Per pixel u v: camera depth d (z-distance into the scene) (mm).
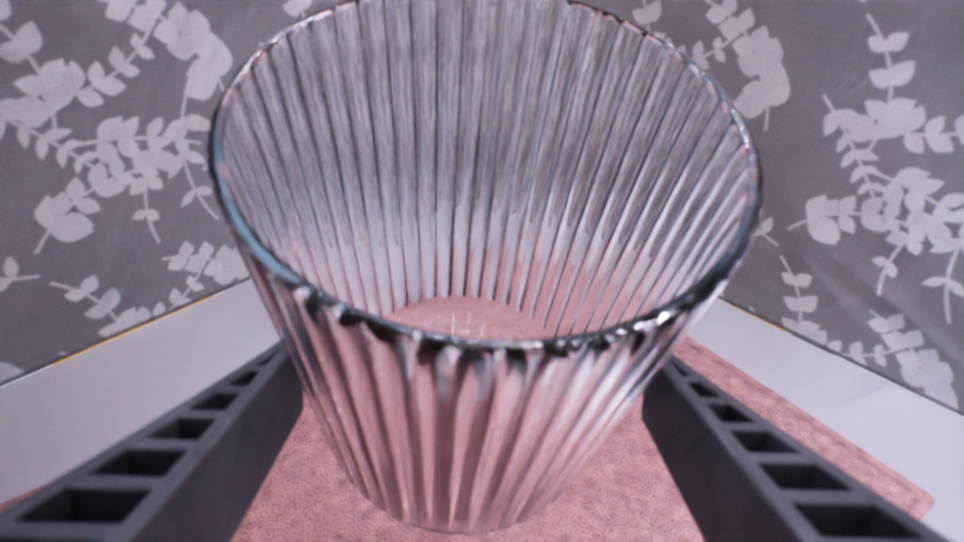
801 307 571
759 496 80
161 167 499
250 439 101
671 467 114
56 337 495
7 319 465
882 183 492
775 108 523
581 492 431
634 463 453
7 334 469
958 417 515
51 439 445
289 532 395
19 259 454
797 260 558
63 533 67
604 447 463
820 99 498
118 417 464
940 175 465
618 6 580
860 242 518
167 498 74
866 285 527
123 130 468
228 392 104
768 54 511
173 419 93
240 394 102
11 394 475
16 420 456
